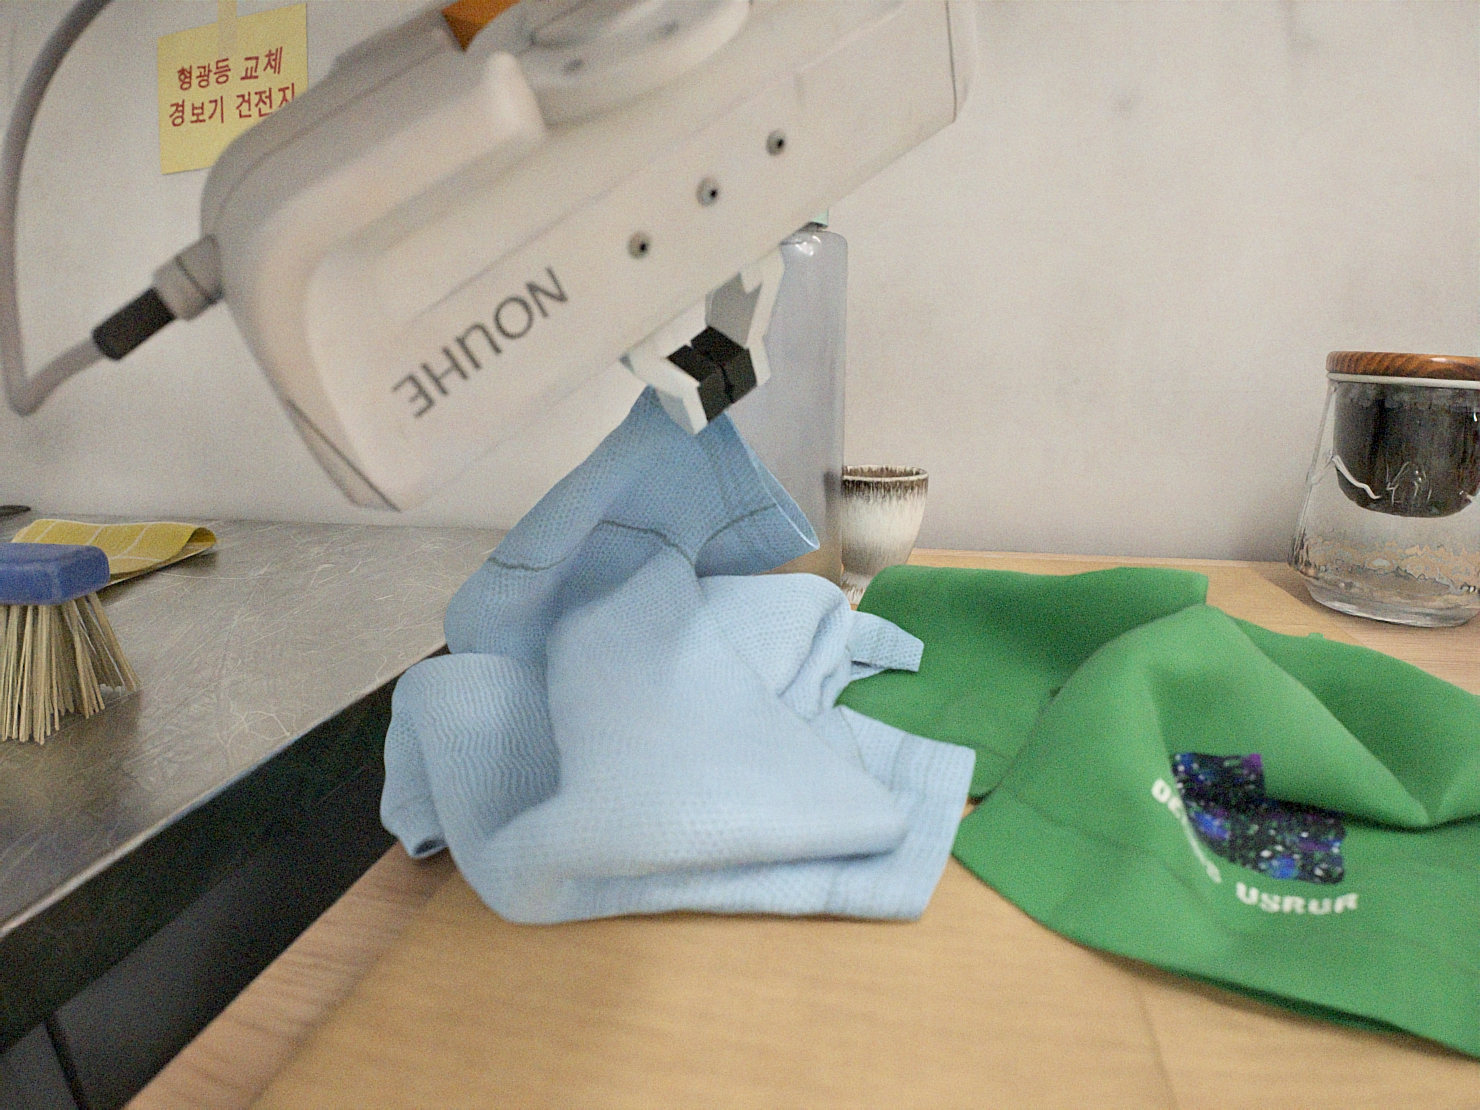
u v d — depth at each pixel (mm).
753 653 249
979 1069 131
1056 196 466
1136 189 455
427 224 154
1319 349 448
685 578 275
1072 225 468
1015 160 468
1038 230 473
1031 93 458
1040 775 198
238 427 632
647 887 168
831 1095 127
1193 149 443
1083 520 501
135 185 611
